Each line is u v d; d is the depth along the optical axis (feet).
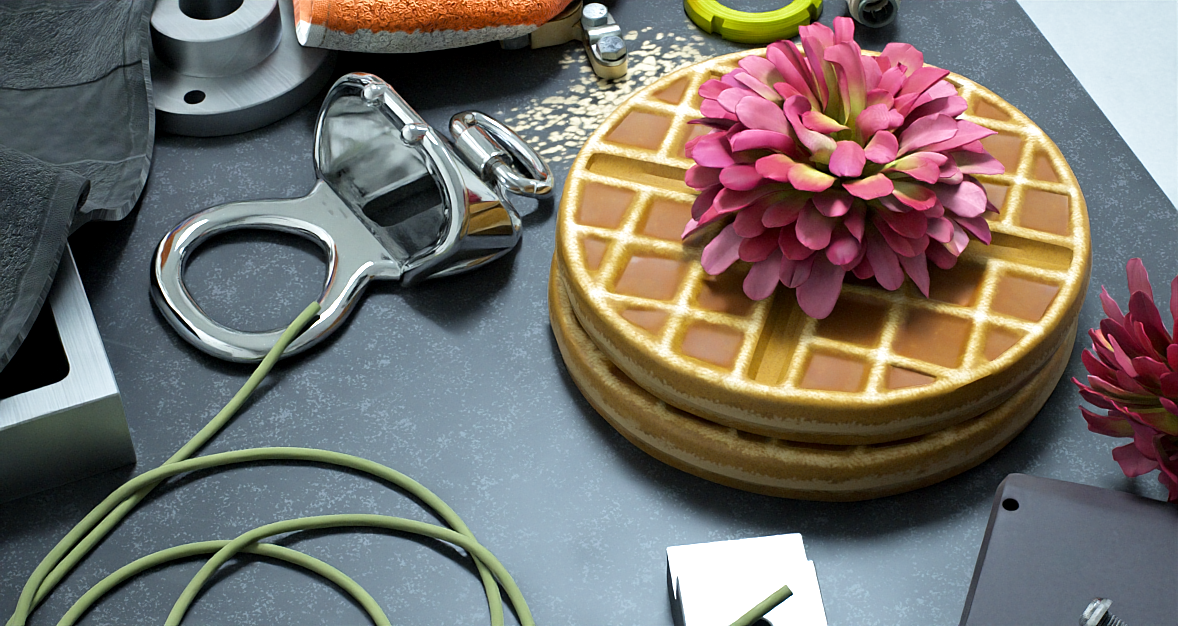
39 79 2.706
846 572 2.157
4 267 2.279
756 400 2.166
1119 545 1.907
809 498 2.217
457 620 2.125
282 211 2.507
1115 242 2.484
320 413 2.322
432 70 2.726
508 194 2.560
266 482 2.255
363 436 2.297
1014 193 2.363
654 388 2.227
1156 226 2.501
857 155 2.237
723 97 2.282
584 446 2.282
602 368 2.278
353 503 2.233
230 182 2.586
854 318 2.241
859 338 2.220
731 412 2.183
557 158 2.601
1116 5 7.599
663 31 2.773
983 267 2.287
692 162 2.409
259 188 2.577
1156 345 2.021
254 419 2.317
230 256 2.496
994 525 1.926
